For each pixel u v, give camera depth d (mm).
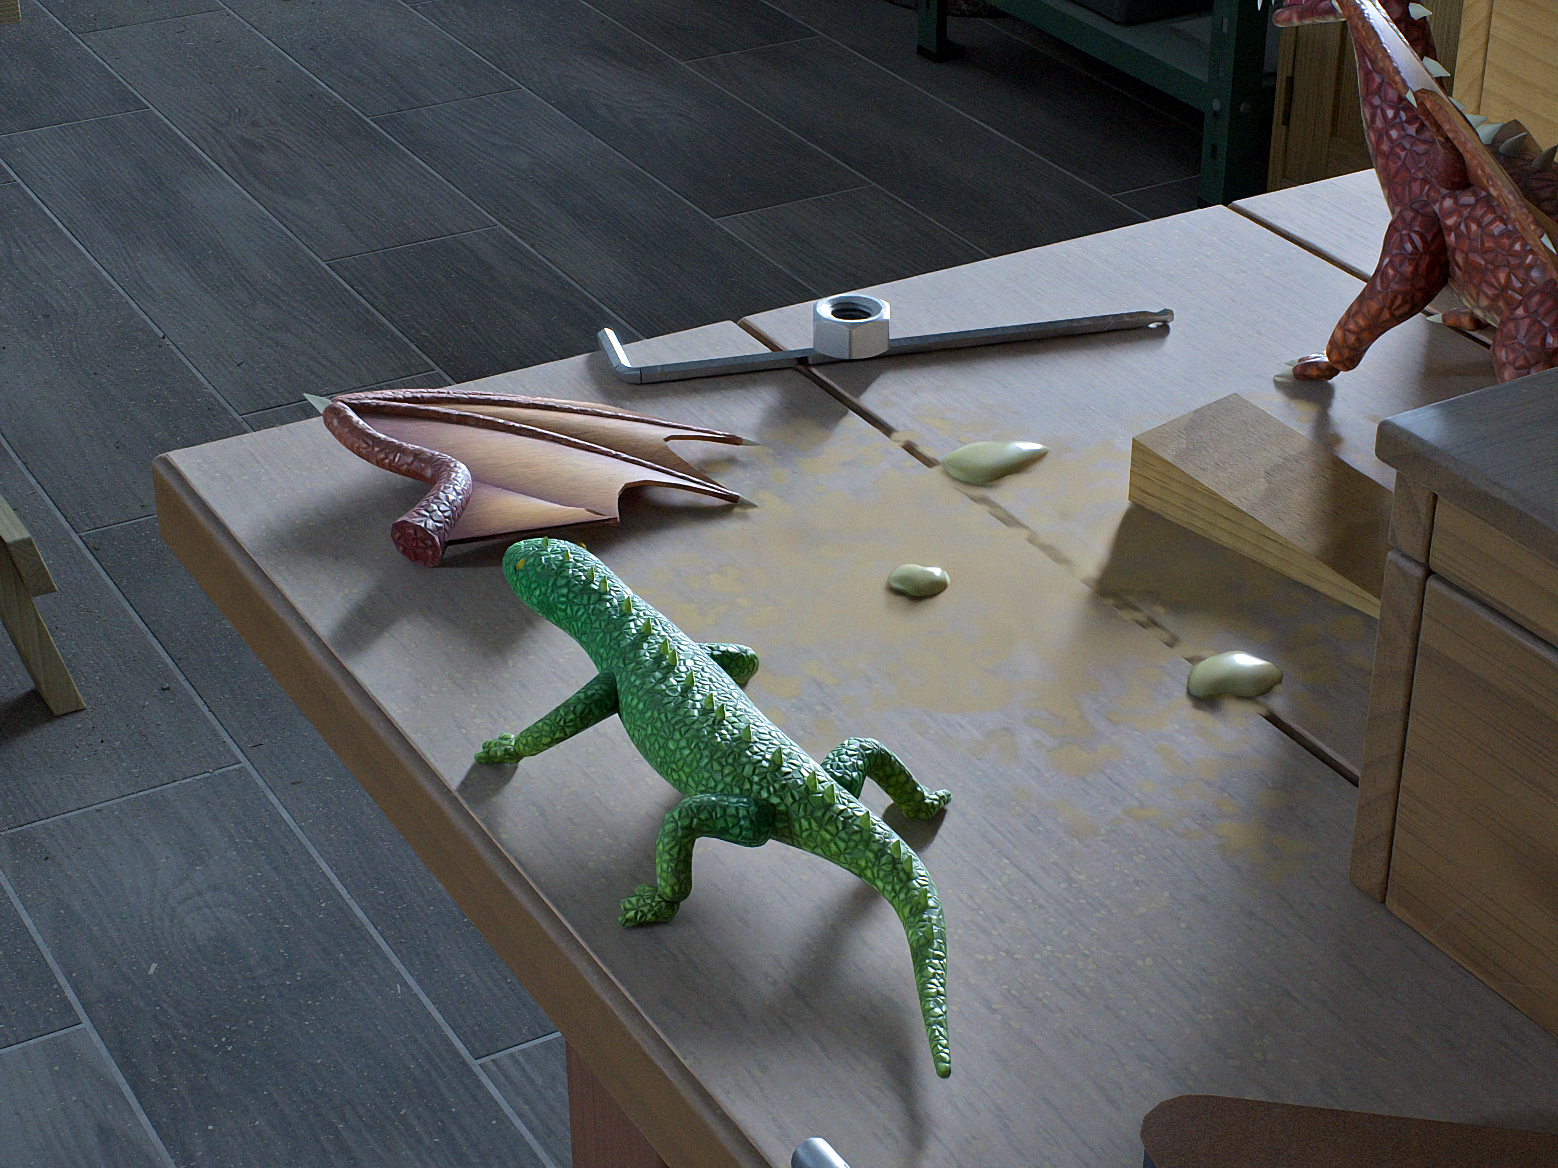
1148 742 576
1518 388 499
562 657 604
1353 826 551
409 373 2376
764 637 611
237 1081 1596
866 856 521
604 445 674
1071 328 740
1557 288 652
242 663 1979
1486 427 486
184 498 669
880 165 2776
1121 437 692
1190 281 772
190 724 1912
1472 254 676
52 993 1663
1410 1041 495
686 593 627
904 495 667
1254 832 548
